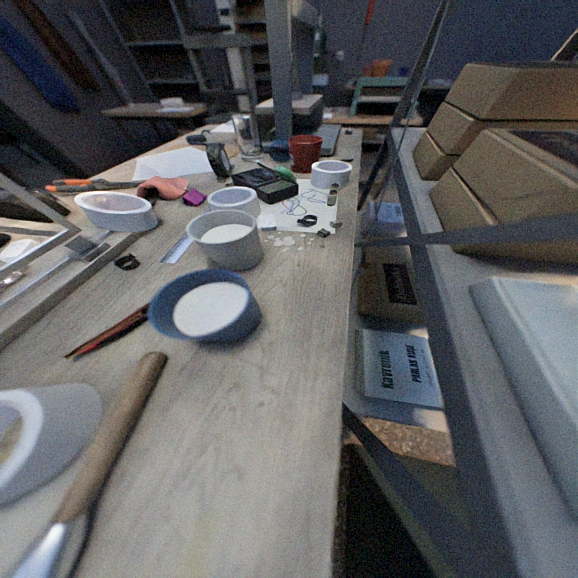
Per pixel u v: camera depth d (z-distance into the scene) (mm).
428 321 193
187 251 302
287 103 456
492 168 199
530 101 230
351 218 354
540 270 204
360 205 928
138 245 313
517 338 136
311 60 562
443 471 638
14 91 1696
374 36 2115
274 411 164
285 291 248
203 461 145
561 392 110
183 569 114
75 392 162
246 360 192
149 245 313
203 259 289
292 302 236
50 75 1792
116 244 291
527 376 125
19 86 1715
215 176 489
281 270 272
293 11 344
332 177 398
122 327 206
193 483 137
